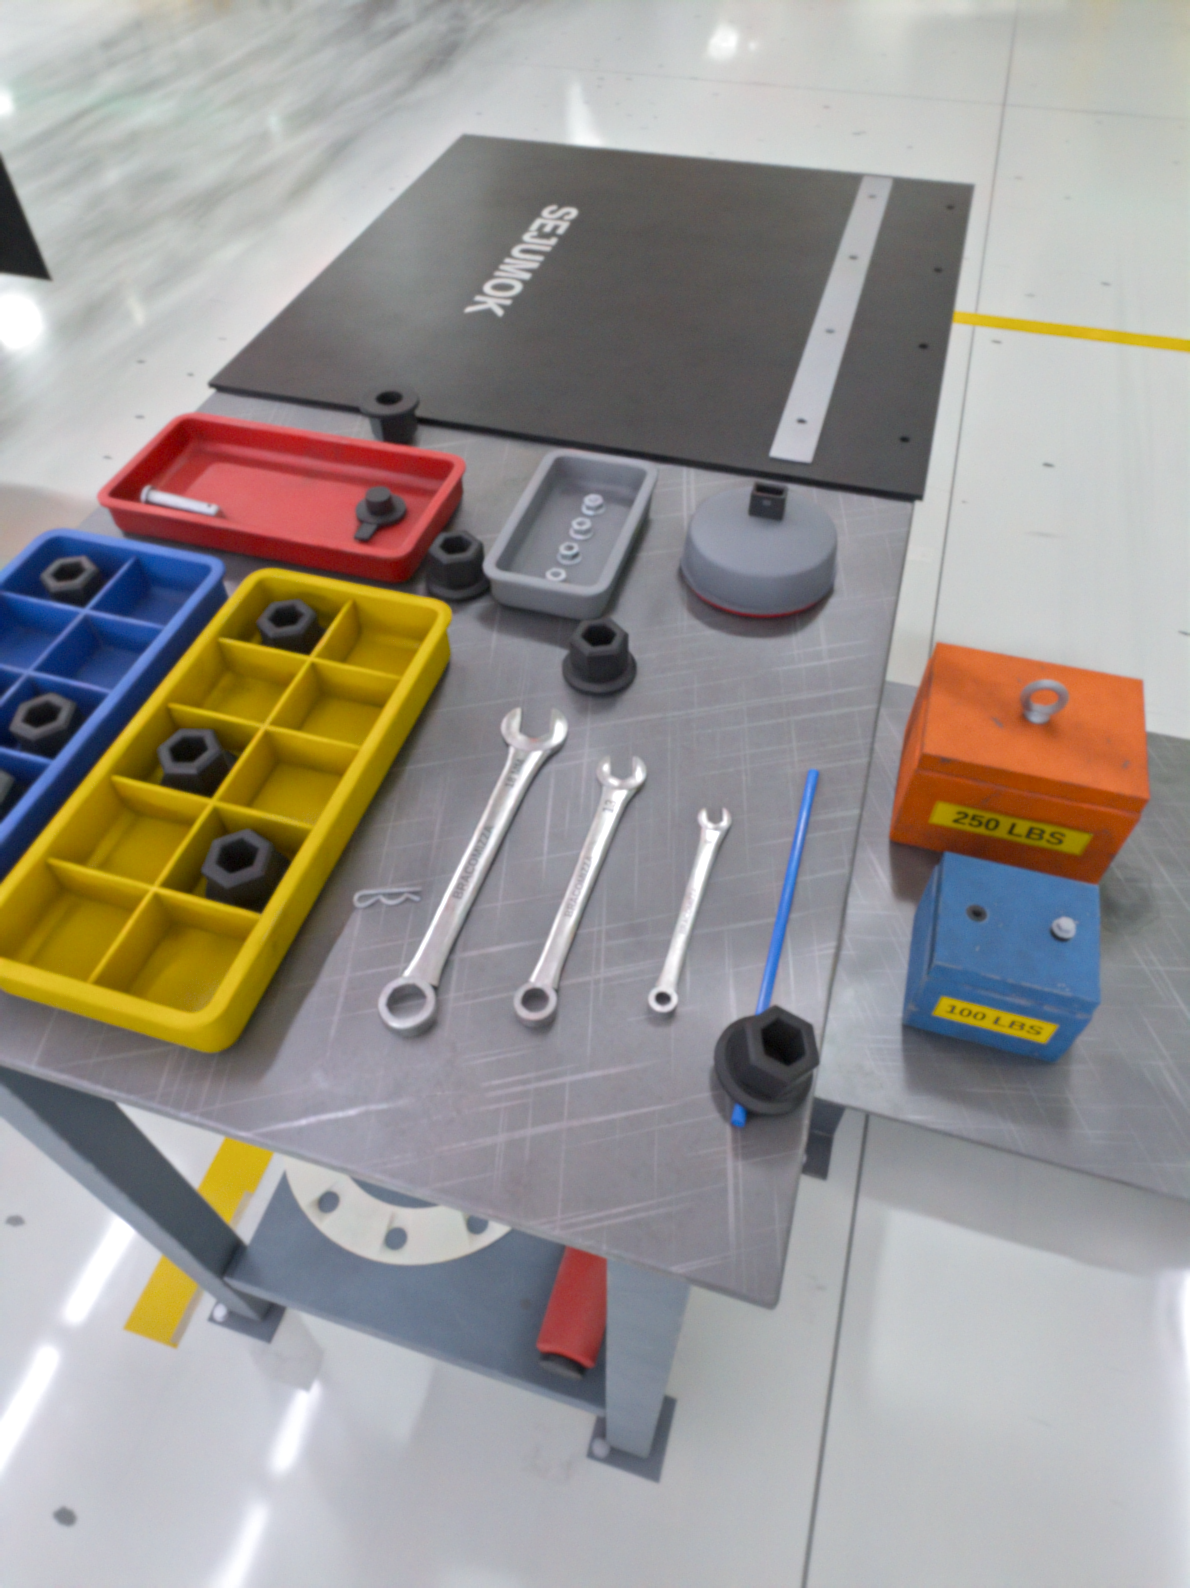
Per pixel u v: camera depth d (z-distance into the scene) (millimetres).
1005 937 1255
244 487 789
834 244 1043
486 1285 1077
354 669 618
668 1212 447
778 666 663
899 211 1091
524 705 644
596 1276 1026
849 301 958
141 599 704
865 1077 1311
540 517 756
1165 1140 1255
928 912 1331
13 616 681
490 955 530
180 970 521
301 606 652
